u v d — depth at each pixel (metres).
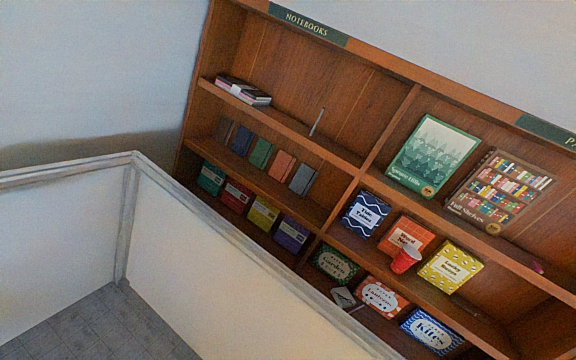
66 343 0.989
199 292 0.988
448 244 0.931
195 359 1.113
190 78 1.120
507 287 0.926
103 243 1.050
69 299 1.072
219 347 1.032
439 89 0.666
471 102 0.645
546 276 0.744
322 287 1.150
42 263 0.864
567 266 0.831
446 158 0.843
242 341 0.946
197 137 1.240
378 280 1.119
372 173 0.898
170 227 0.957
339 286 1.199
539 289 0.885
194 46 1.041
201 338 1.079
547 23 0.711
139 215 1.036
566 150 0.600
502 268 0.915
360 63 0.924
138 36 0.832
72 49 0.704
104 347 1.023
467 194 0.847
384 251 1.051
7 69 0.619
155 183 0.859
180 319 1.117
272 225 1.332
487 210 0.835
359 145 1.013
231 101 0.993
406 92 0.886
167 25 0.894
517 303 0.928
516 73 0.768
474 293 0.983
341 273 1.188
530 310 0.912
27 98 0.683
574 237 0.802
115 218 1.027
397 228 0.998
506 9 0.738
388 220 1.050
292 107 1.092
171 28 0.913
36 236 0.791
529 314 0.907
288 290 0.709
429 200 0.909
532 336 0.851
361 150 1.016
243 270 0.832
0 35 0.577
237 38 1.088
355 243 1.020
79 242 0.943
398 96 0.901
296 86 1.057
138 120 1.013
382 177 0.907
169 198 0.910
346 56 0.938
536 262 0.776
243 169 1.157
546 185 0.751
